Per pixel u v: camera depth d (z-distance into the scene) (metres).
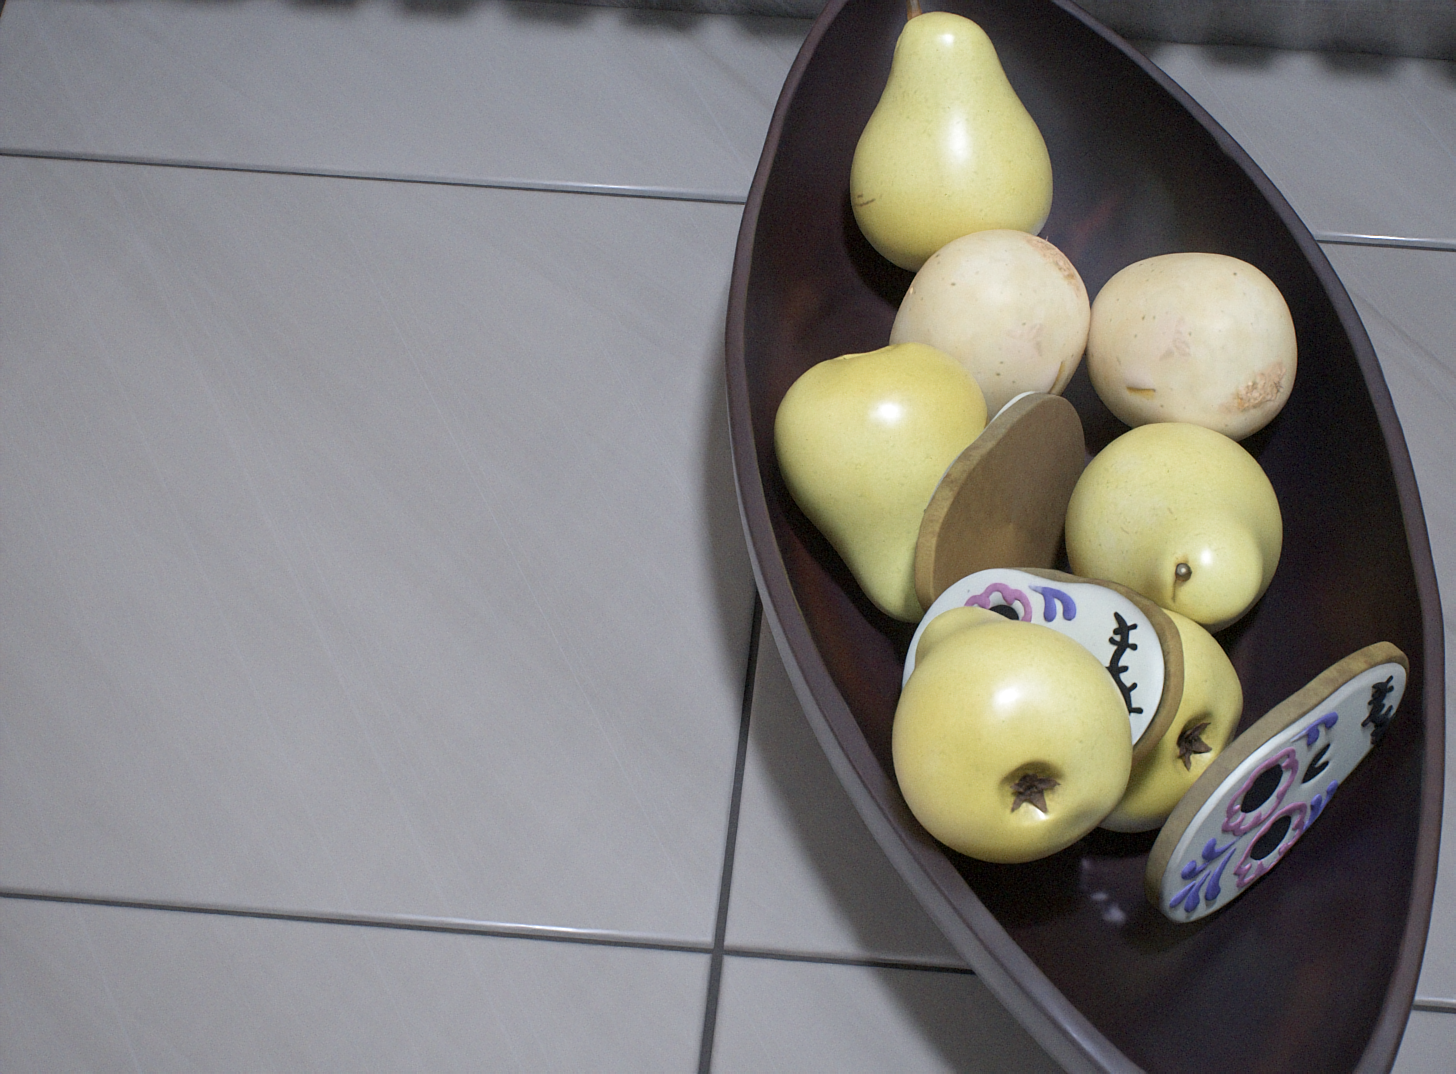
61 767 1.126
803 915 1.090
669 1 1.330
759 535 1.078
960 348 1.129
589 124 1.298
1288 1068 1.002
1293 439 1.153
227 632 1.158
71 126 1.299
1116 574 1.094
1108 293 1.146
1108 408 1.154
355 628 1.159
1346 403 1.133
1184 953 1.051
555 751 1.128
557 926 1.089
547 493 1.193
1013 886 1.060
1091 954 1.046
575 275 1.253
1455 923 1.087
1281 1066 1.004
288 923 1.090
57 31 1.330
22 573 1.173
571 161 1.287
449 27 1.330
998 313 1.125
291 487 1.195
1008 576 1.057
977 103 1.159
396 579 1.171
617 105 1.304
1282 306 1.127
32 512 1.189
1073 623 1.038
